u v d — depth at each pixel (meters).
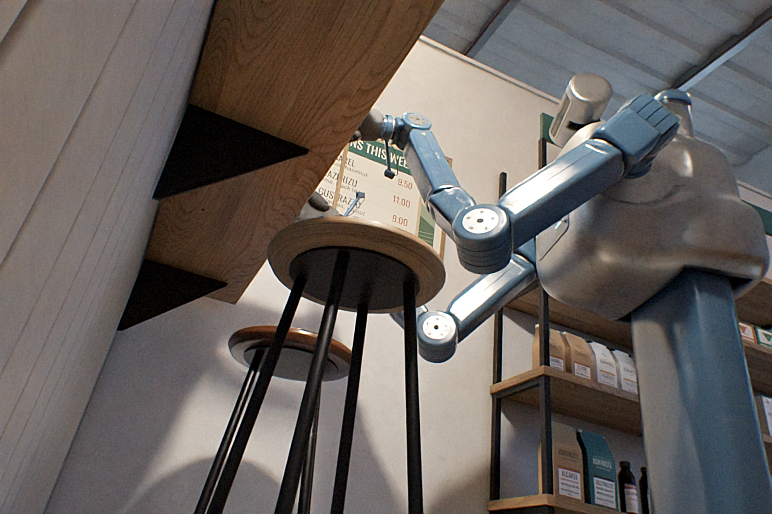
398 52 0.996
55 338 0.522
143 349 1.837
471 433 2.188
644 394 1.411
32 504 1.048
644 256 1.337
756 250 1.322
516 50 4.439
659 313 1.411
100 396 1.738
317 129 1.183
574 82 1.655
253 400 1.004
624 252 1.336
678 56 4.356
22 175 0.244
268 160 1.186
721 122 4.859
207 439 1.807
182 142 1.122
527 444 2.269
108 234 0.630
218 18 0.984
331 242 1.006
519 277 1.685
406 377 0.993
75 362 0.813
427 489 2.030
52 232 0.343
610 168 1.280
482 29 4.301
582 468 2.006
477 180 2.753
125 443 1.715
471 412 2.225
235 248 1.645
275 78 1.080
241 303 2.027
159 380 1.819
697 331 1.293
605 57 4.397
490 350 2.379
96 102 0.335
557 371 2.058
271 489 1.824
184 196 1.451
